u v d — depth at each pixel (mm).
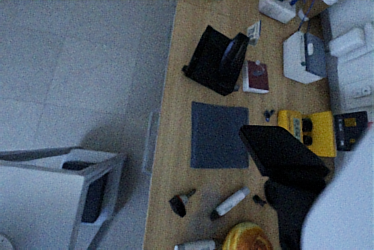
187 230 256
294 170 59
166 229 247
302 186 54
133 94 1141
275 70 365
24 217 336
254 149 72
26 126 927
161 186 256
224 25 344
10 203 333
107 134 1052
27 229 334
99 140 1033
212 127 291
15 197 337
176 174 265
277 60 373
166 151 267
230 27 348
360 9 320
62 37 1061
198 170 277
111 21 1177
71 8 1107
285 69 361
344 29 354
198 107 289
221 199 280
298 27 418
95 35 1128
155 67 1218
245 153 290
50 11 1062
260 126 91
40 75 989
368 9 304
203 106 292
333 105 398
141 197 1051
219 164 284
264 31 376
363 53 305
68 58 1053
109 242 957
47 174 363
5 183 336
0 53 938
